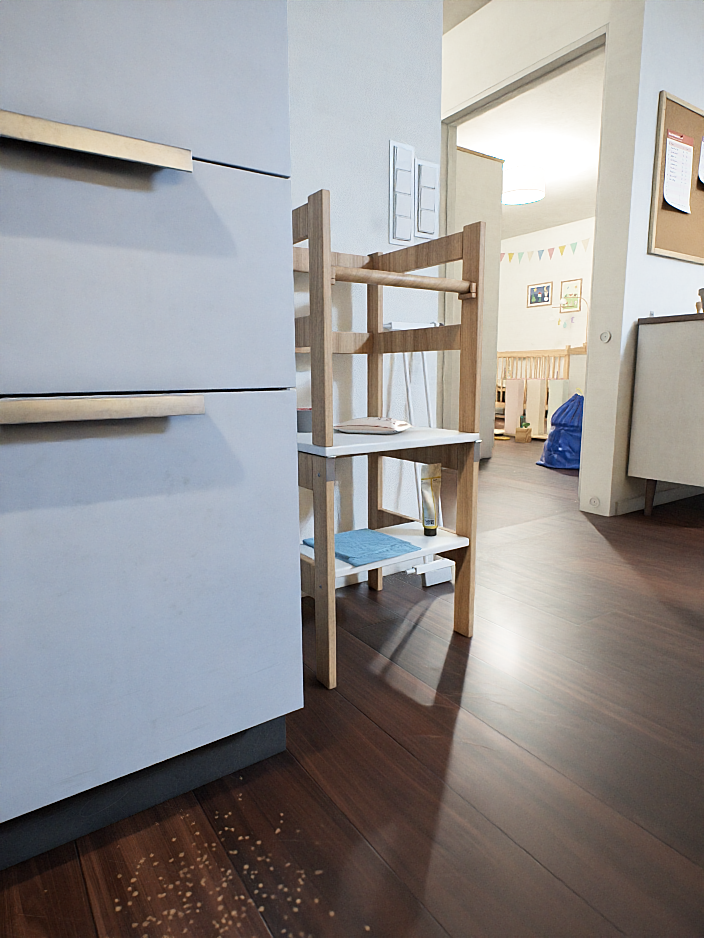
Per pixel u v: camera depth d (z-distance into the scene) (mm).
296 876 694
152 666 712
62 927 632
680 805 802
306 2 1349
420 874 695
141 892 674
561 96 3827
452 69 3089
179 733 745
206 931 626
